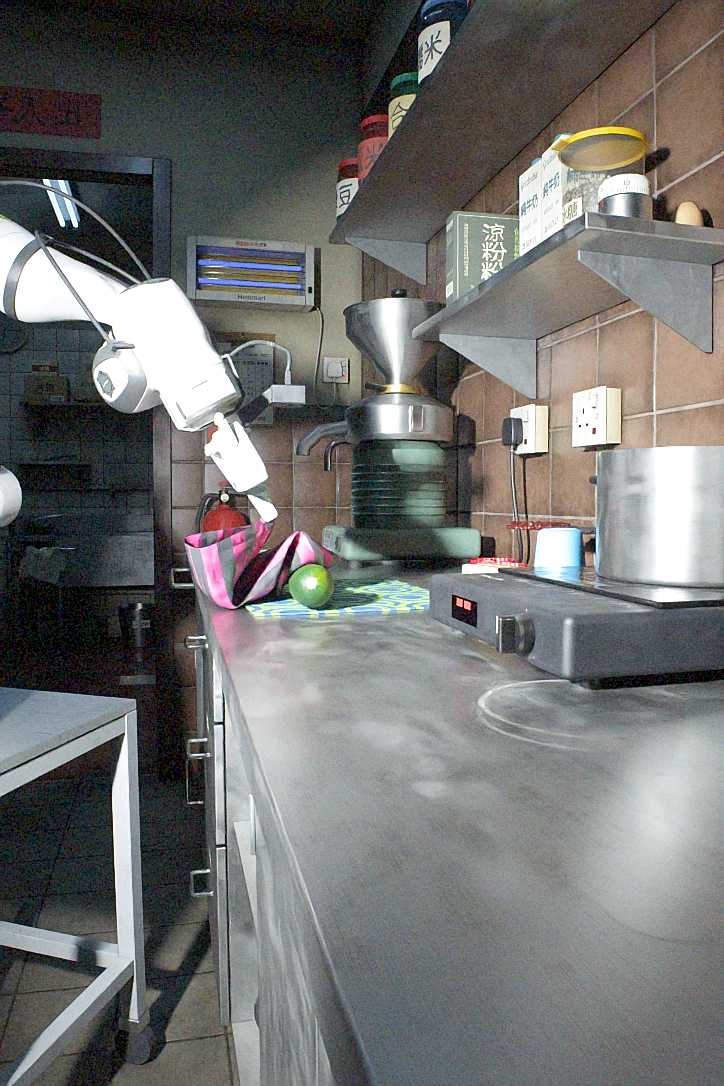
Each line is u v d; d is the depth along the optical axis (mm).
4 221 1019
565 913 244
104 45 2459
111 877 1942
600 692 531
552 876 269
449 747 414
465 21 1071
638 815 321
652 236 851
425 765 386
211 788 1313
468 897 255
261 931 571
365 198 1713
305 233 2658
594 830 307
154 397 967
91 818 2308
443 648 690
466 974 212
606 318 1194
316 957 230
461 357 1798
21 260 984
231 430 847
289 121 2623
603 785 357
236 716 508
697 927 234
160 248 2530
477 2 1027
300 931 259
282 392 936
